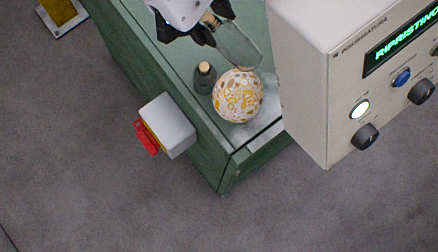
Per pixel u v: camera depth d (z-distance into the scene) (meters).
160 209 1.732
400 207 1.750
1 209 1.720
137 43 0.936
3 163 1.750
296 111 0.624
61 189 1.738
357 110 0.581
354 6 0.463
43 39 1.837
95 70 1.819
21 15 1.853
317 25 0.461
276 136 0.855
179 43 0.877
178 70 0.868
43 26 1.847
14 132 1.771
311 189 1.756
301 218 1.736
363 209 1.746
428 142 1.795
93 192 1.738
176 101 0.992
